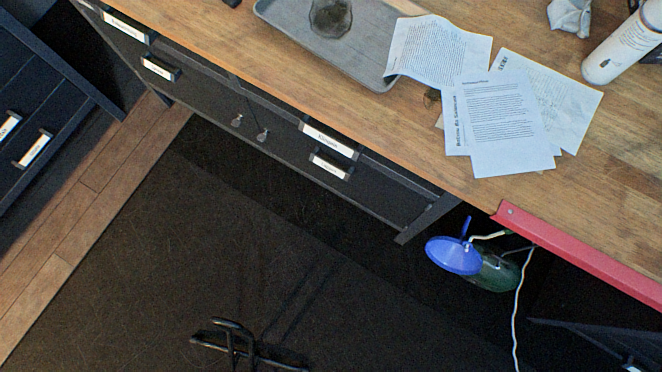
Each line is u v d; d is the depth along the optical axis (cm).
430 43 74.0
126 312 144.3
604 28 77.7
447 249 114.5
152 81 140.5
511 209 67.5
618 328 96.4
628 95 73.6
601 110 72.8
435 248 114.3
